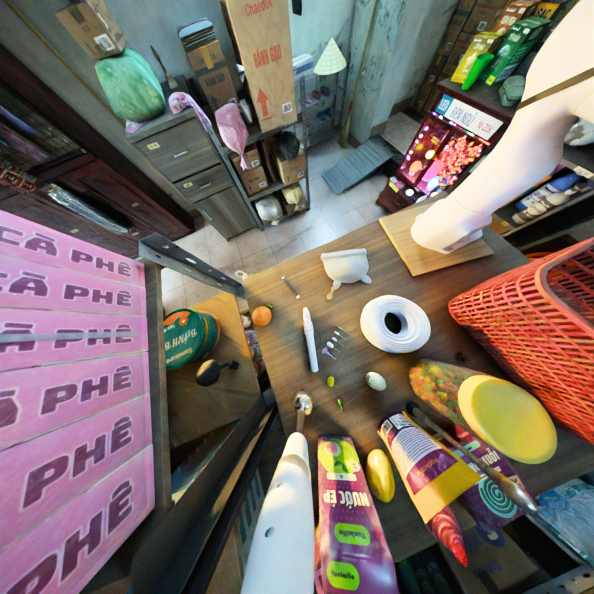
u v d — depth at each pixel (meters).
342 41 1.572
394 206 1.526
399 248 0.470
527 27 0.679
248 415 0.315
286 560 0.104
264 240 1.808
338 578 0.158
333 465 0.270
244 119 1.099
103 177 1.209
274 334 0.446
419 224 0.454
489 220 0.381
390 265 0.468
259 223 1.744
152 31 0.954
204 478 0.187
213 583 0.184
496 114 0.764
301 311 0.459
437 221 0.395
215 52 0.897
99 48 0.722
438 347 0.377
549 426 0.204
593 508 0.642
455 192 0.347
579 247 0.222
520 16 0.705
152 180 1.601
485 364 0.352
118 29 0.774
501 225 1.023
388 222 0.508
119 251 1.808
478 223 0.362
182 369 0.455
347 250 0.479
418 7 1.138
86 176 1.170
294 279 0.499
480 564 0.628
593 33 0.167
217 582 0.183
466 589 0.595
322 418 0.361
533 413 0.210
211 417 0.400
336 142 2.260
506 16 0.733
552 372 0.253
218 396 0.415
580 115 0.198
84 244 0.194
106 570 0.138
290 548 0.109
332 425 0.354
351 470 0.258
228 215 1.557
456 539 0.234
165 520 0.141
